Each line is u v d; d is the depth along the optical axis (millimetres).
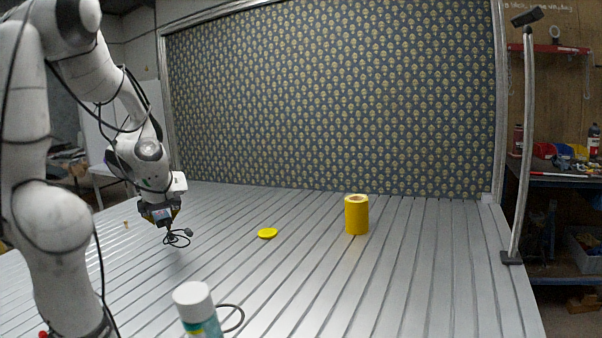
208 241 978
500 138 991
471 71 1010
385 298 653
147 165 619
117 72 551
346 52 1196
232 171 1611
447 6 979
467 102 1047
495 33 901
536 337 420
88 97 503
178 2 8956
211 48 1468
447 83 1062
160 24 9539
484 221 933
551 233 1418
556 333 1144
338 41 1197
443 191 1174
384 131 1218
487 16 925
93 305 382
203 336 410
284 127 1408
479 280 638
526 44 549
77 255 313
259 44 1350
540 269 1328
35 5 303
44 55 345
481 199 1100
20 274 698
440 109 1099
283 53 1312
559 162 1239
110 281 733
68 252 293
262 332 561
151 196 704
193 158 1717
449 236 873
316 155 1376
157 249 926
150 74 10265
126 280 738
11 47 255
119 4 9333
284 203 1289
